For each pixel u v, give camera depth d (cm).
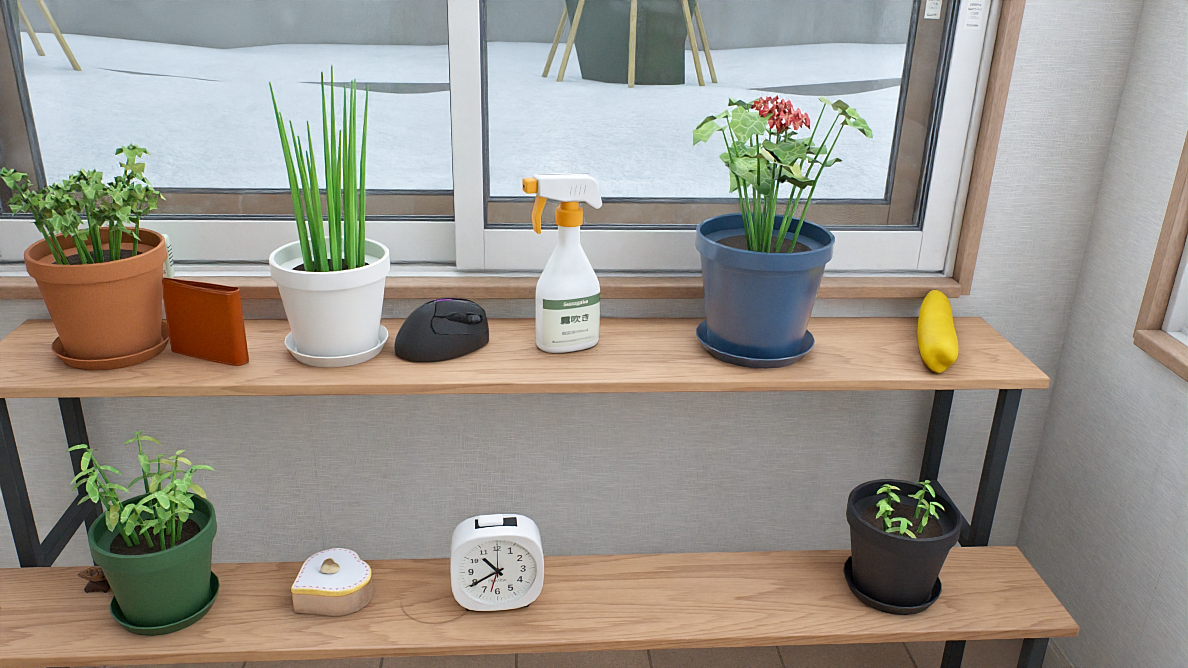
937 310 126.8
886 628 112.2
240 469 140.3
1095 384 134.0
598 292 121.6
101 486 104.1
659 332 129.2
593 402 140.2
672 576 120.0
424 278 131.4
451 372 116.4
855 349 125.9
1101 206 132.5
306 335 115.6
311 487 142.3
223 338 115.3
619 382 115.4
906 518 116.9
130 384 111.2
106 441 136.9
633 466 144.9
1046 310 139.6
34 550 119.6
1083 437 137.0
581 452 143.3
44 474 138.3
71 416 130.9
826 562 123.4
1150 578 122.4
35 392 110.4
